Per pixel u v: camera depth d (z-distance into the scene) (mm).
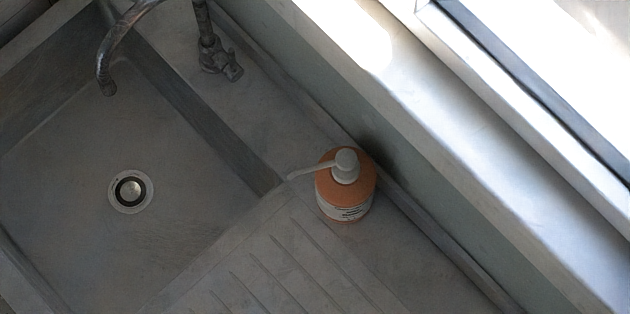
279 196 1824
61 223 2061
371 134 1694
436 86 1312
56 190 2081
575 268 1243
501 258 1610
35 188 2083
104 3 1960
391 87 1312
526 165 1281
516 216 1264
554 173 1278
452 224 1691
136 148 2105
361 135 1744
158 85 2105
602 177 1223
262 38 1804
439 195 1635
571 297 1478
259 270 1791
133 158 2099
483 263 1707
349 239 1800
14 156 2103
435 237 1767
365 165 1690
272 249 1802
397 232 1803
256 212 1816
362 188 1682
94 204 2072
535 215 1262
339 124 1804
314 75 1713
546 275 1498
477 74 1264
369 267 1786
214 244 1800
